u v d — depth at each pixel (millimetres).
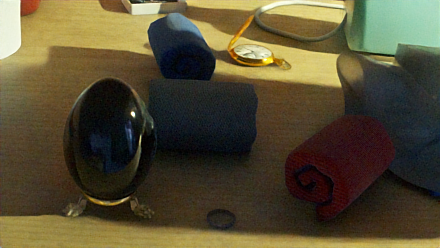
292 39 811
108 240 444
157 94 529
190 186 511
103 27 792
